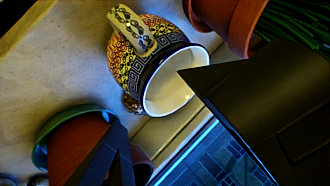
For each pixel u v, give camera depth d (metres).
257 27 0.210
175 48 0.154
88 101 0.253
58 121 0.215
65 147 0.206
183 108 0.360
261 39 0.263
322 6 0.162
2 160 0.225
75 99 0.238
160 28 0.173
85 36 0.197
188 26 0.288
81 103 0.247
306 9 0.172
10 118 0.200
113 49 0.181
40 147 0.242
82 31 0.192
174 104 0.216
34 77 0.190
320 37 0.165
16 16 0.261
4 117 0.196
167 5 0.239
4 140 0.211
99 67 0.231
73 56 0.202
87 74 0.227
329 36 0.156
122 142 0.108
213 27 0.237
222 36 0.231
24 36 0.164
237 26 0.188
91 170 0.080
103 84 0.252
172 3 0.242
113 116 0.275
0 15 0.286
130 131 0.364
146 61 0.163
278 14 0.184
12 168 0.241
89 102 0.255
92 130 0.223
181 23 0.274
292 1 0.187
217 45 0.374
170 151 0.345
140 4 0.215
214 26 0.232
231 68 0.059
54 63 0.194
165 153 0.347
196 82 0.070
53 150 0.214
